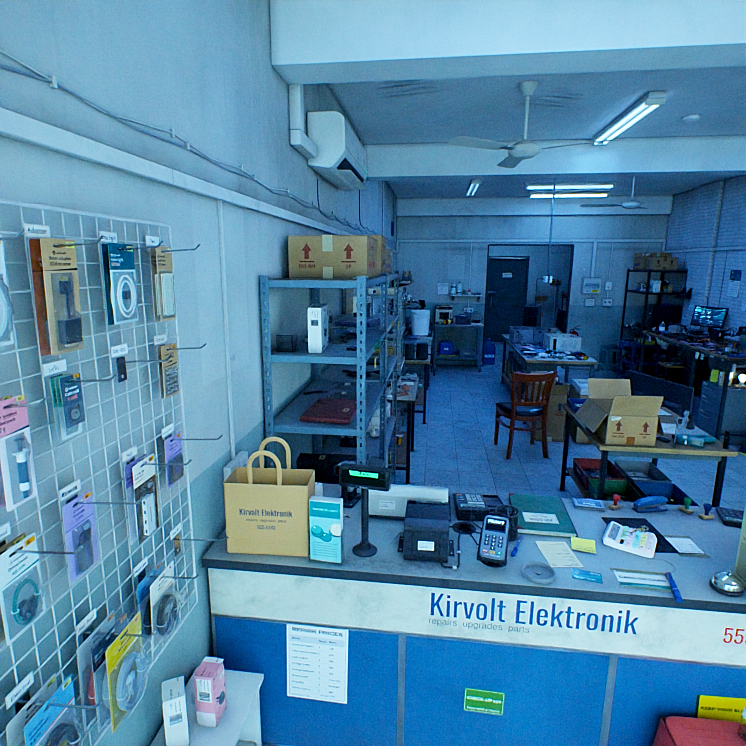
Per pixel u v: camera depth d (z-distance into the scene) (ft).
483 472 14.960
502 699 5.380
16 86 2.909
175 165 4.687
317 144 9.246
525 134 10.863
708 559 5.425
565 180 22.803
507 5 6.679
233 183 6.021
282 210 7.712
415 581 5.114
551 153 15.521
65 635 3.447
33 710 2.949
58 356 3.301
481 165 15.853
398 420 16.893
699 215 24.096
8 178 2.875
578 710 5.289
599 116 12.992
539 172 15.674
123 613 3.939
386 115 13.002
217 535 5.884
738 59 6.930
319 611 5.460
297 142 8.184
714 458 10.212
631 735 5.266
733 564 5.336
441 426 19.196
